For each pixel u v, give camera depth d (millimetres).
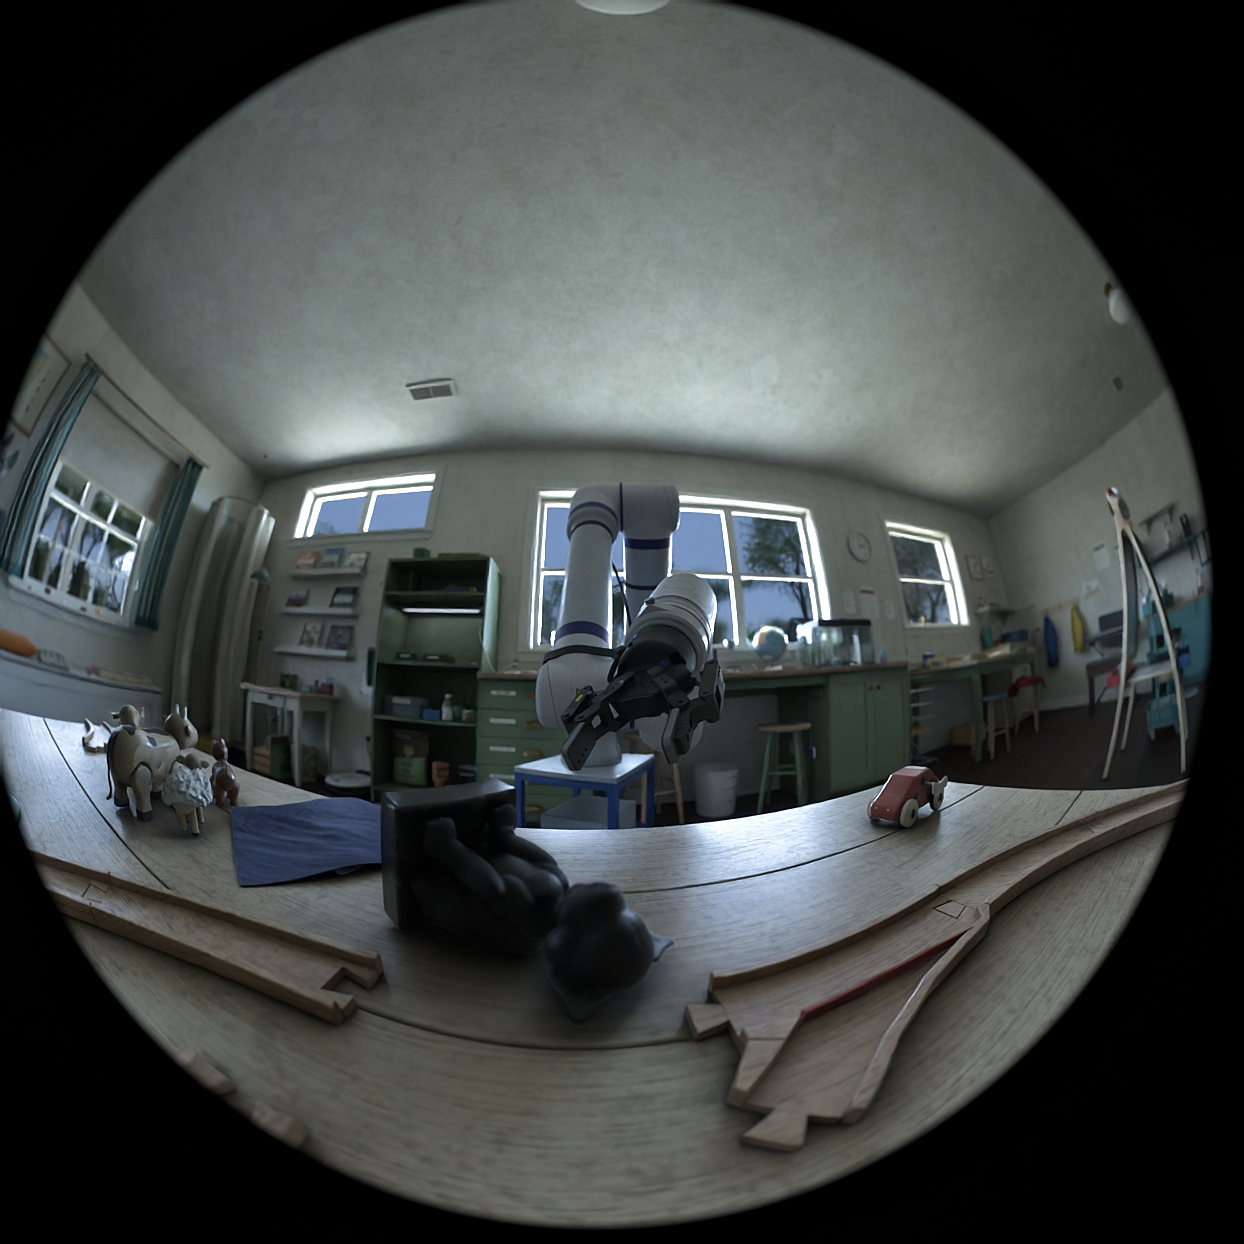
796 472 2782
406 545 2457
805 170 565
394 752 1918
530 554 2457
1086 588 1386
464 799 165
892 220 616
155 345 687
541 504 2697
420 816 142
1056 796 107
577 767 253
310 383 1675
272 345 1267
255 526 2035
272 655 2186
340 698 2122
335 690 2163
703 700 247
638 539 906
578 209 945
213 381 1278
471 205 864
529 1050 62
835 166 483
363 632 2280
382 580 2382
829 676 1732
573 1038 70
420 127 405
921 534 2862
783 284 1213
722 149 581
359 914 128
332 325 1313
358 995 69
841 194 613
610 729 299
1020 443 1570
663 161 687
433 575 2330
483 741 1590
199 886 78
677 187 808
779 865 207
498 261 1187
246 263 668
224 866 110
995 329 831
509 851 157
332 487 2596
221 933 56
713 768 2004
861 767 1611
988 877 84
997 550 2790
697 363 1846
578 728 275
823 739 1716
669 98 371
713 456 2754
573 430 2504
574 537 777
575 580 654
